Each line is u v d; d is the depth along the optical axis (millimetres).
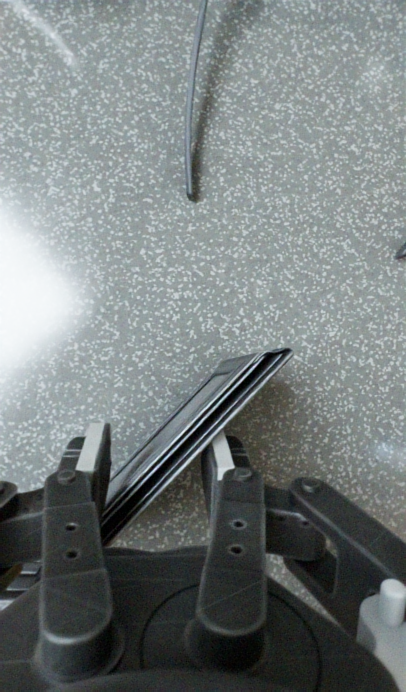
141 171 255
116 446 244
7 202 248
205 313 253
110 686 51
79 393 244
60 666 79
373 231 264
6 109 251
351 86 269
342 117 267
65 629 79
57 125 253
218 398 167
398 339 261
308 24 270
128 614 94
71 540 105
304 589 246
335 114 267
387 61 272
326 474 252
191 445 167
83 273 249
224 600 86
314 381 255
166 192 255
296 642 89
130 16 261
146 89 259
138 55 260
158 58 261
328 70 269
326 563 136
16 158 250
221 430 160
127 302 249
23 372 242
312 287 259
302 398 254
